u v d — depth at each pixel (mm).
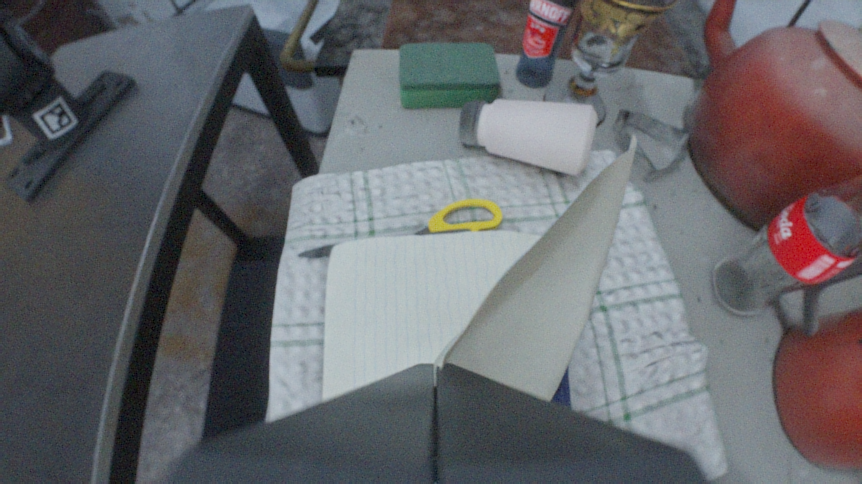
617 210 174
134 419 237
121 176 299
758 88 216
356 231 278
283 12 1413
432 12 452
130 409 235
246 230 1256
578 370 227
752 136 226
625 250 264
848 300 234
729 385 215
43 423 201
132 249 264
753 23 402
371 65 367
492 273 244
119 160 309
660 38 430
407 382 77
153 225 274
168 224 295
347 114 335
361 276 246
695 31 453
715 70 269
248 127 1486
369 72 362
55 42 864
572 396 220
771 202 232
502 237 255
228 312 864
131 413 235
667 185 291
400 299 237
